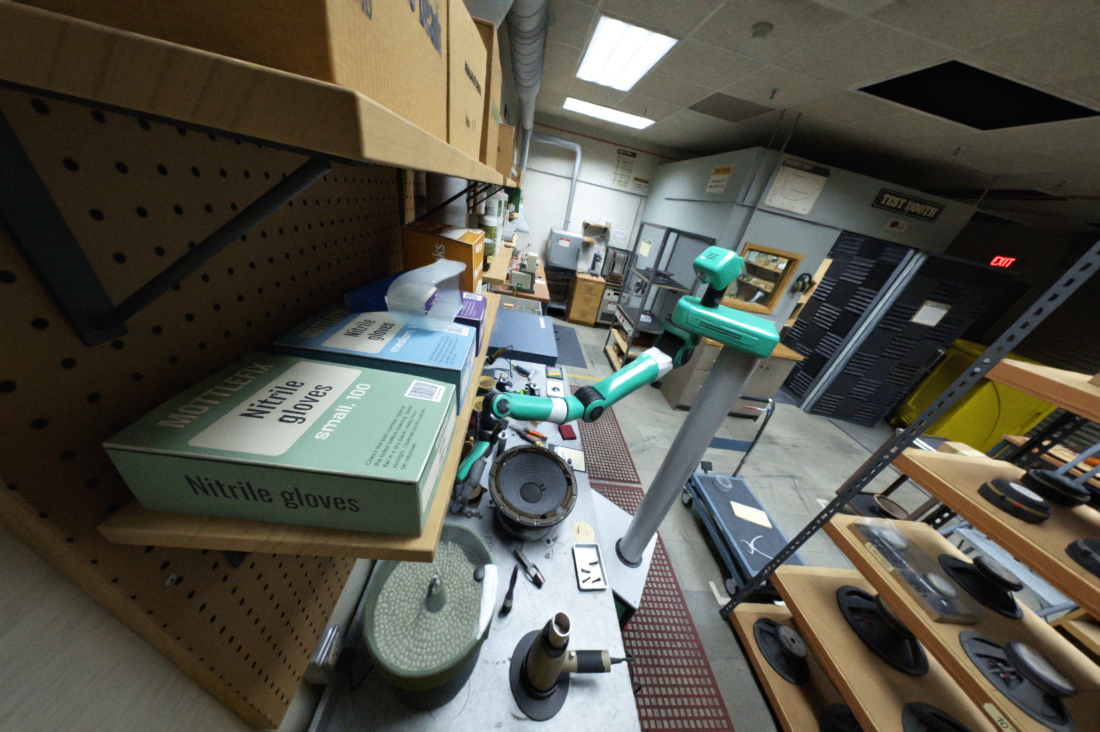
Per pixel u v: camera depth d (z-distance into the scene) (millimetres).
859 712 1062
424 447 230
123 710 259
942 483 932
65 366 180
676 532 2119
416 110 192
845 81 1888
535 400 877
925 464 992
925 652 1251
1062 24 1188
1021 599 2212
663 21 1718
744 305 3318
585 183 4760
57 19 85
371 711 587
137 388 217
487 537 917
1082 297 4045
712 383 1036
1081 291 4057
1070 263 4052
